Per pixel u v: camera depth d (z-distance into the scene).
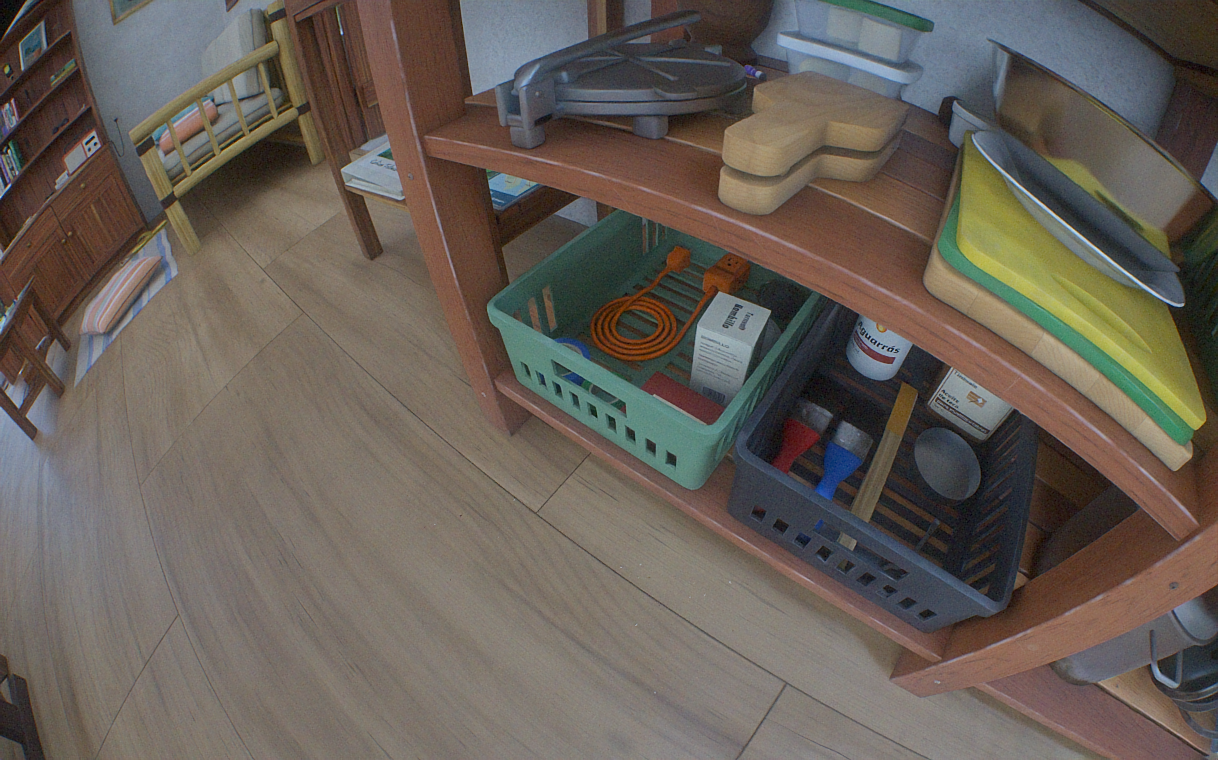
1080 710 0.349
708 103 0.294
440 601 0.578
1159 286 0.169
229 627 0.514
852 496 0.523
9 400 0.523
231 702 0.447
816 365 0.602
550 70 0.266
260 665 0.491
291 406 0.755
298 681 0.489
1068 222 0.192
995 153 0.234
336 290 0.945
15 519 0.489
